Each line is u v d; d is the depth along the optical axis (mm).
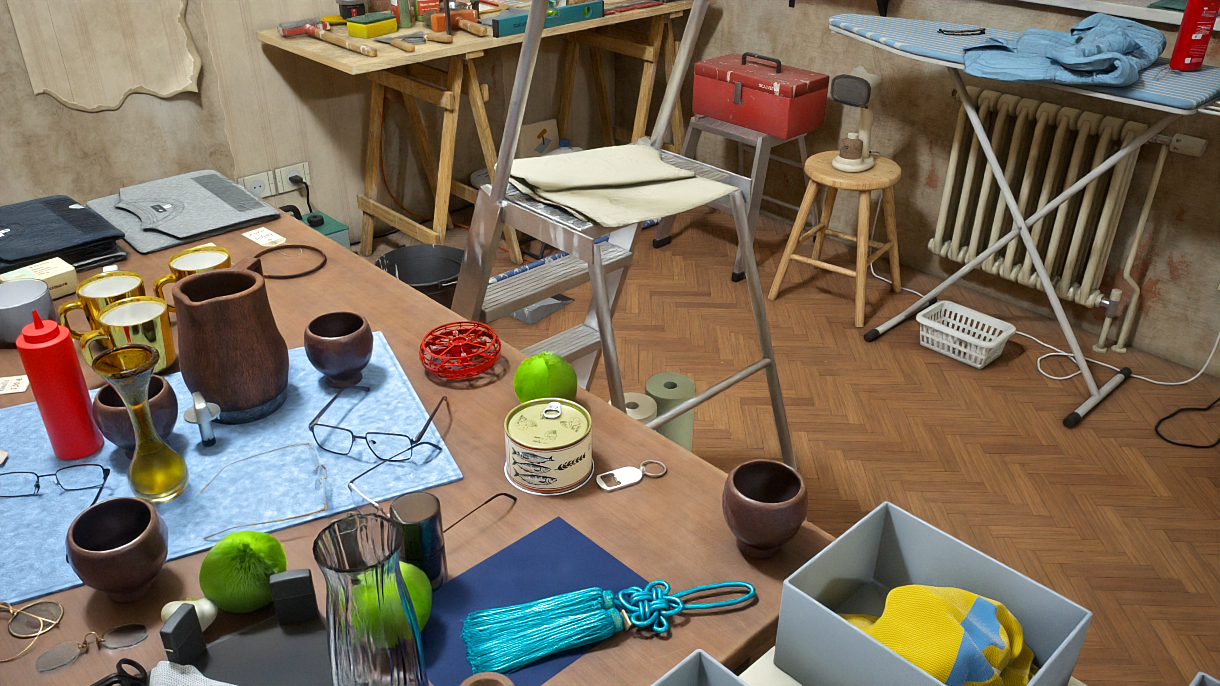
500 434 1222
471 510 1094
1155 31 2349
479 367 1308
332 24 3058
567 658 910
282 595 921
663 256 3461
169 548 1032
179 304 1154
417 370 1354
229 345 1169
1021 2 2810
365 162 3458
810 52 3393
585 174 1540
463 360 1315
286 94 3159
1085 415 2602
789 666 888
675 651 918
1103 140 2649
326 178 3374
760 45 3539
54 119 2714
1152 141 2591
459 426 1237
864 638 802
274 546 956
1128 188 2771
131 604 966
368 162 3340
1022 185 2858
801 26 3383
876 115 3287
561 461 1101
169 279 1425
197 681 870
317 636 927
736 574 1008
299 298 1541
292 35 2922
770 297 3166
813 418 2581
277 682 880
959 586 918
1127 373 2745
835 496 2299
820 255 3351
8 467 1151
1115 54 2115
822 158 3038
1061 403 2652
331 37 2799
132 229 1752
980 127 2622
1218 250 2655
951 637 787
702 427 2542
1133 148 2376
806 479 2354
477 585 992
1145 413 2612
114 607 963
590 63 4025
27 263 1556
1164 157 2589
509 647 906
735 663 928
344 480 1134
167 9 2810
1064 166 2826
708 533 1063
